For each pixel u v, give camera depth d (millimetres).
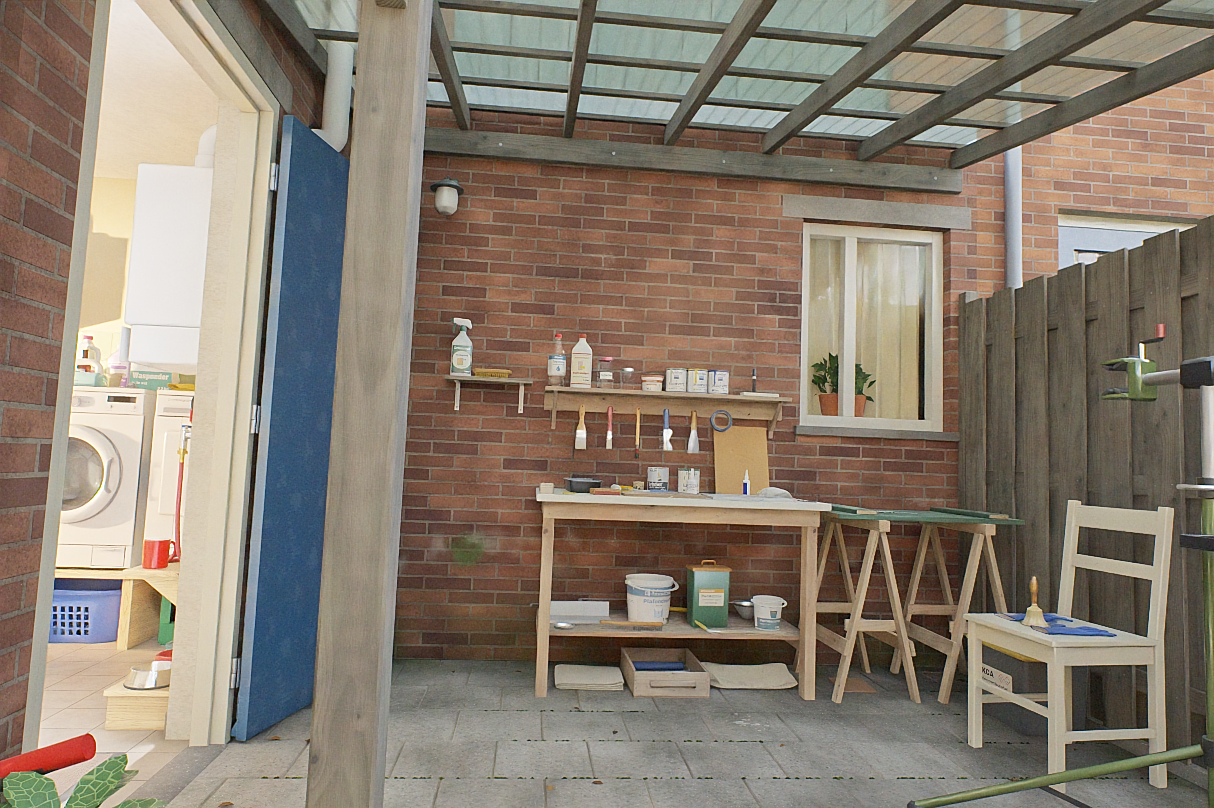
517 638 3541
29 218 1366
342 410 1042
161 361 2671
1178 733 2470
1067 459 3040
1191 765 2433
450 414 3592
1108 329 2856
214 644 2402
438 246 3648
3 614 1347
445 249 3651
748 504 3077
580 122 3765
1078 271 3029
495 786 2181
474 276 3654
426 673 3269
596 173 3752
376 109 1079
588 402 3636
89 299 4181
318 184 2753
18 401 1360
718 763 2414
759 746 2574
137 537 3584
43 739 2389
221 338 2542
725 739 2627
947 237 3940
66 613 3507
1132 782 2394
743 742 2605
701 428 3704
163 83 3103
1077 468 2982
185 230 2713
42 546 1447
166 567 2580
